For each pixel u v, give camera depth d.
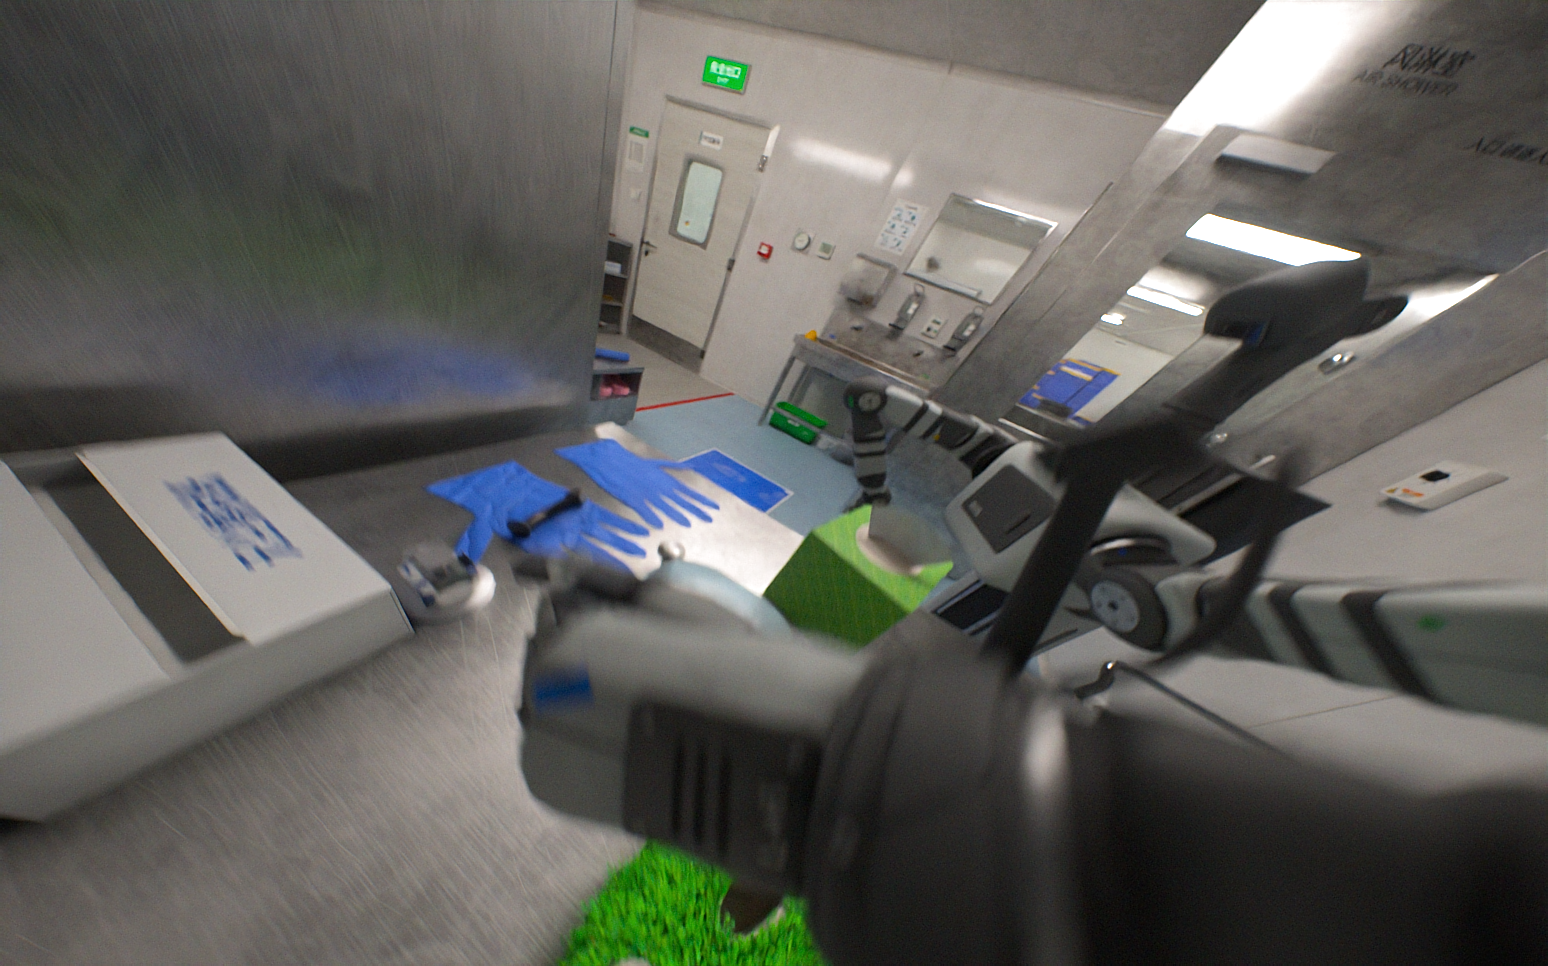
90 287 0.211
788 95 2.208
